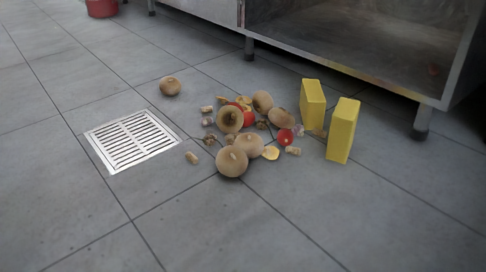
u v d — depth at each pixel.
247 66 1.546
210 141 1.062
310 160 0.990
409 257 0.715
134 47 1.825
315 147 1.038
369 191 0.876
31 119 1.271
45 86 1.496
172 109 1.273
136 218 0.849
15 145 1.138
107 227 0.829
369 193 0.870
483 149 0.984
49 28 2.197
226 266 0.724
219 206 0.865
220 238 0.784
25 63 1.730
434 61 1.129
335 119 0.924
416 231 0.767
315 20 1.544
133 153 1.067
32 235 0.821
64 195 0.929
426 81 1.020
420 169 0.931
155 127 1.181
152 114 1.252
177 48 1.777
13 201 0.920
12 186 0.970
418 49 1.216
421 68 1.093
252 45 1.559
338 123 0.924
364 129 1.098
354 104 0.964
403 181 0.898
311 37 1.373
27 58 1.785
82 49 1.847
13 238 0.816
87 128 1.199
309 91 1.117
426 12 1.404
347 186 0.895
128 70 1.585
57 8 2.608
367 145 1.030
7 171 1.027
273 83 1.397
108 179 0.973
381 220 0.798
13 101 1.398
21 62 1.744
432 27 1.388
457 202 0.829
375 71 1.094
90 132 1.177
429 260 0.707
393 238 0.756
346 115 0.920
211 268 0.722
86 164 1.035
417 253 0.722
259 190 0.903
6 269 0.747
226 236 0.788
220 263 0.730
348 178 0.920
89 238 0.805
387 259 0.714
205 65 1.581
